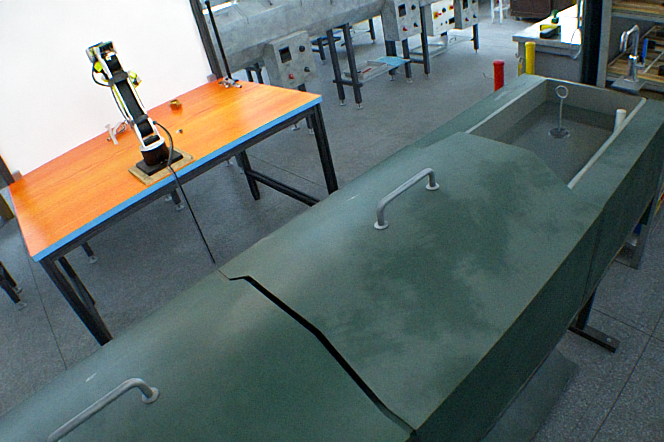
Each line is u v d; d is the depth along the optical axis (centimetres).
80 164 179.0
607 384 140.3
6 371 199.1
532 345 78.1
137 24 199.2
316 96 182.2
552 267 70.2
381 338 60.9
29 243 132.2
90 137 204.0
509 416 135.9
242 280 70.9
